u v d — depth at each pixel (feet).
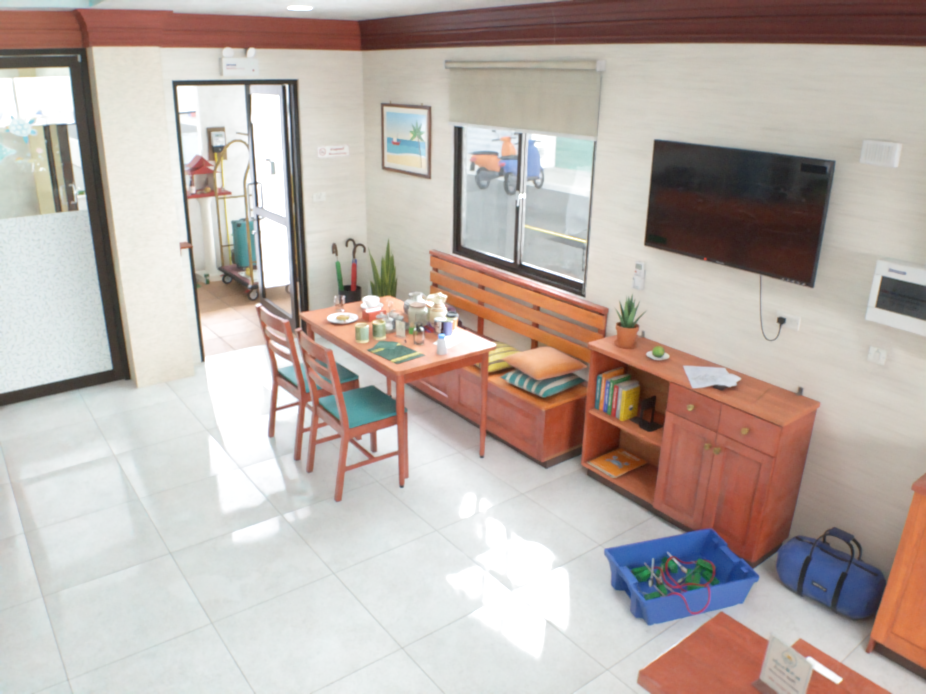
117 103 15.244
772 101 10.438
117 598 10.362
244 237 25.012
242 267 25.349
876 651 9.574
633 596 10.255
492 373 15.126
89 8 14.104
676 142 11.634
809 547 10.602
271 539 11.886
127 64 15.128
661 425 12.909
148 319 17.075
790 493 11.187
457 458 14.585
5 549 11.296
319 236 20.024
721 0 10.545
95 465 13.919
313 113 18.838
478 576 11.134
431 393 16.806
